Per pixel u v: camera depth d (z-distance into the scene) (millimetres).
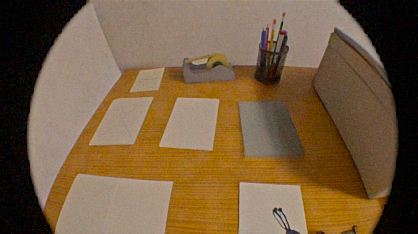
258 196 266
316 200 258
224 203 264
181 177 296
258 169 300
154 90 471
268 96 432
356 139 283
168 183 288
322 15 414
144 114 402
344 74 310
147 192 278
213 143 342
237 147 333
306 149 322
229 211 256
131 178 298
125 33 486
